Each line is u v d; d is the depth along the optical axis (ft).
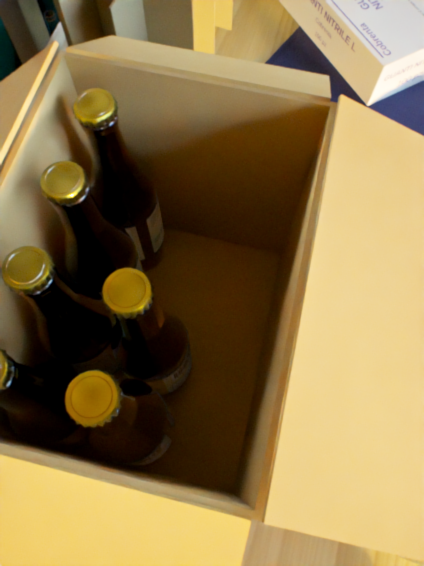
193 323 1.659
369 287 0.919
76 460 0.909
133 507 0.759
